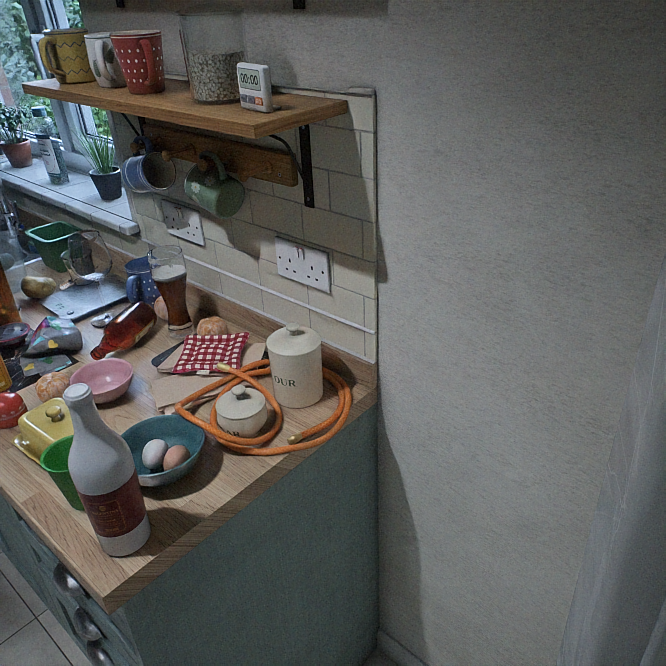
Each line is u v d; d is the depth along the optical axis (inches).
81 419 30.10
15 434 44.45
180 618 38.04
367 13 34.02
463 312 38.47
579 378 34.79
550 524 41.30
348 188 40.15
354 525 52.32
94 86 45.81
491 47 30.12
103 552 34.92
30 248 74.01
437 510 49.19
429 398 44.09
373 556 57.50
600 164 28.97
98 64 42.54
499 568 47.00
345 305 45.46
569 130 29.27
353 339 46.55
